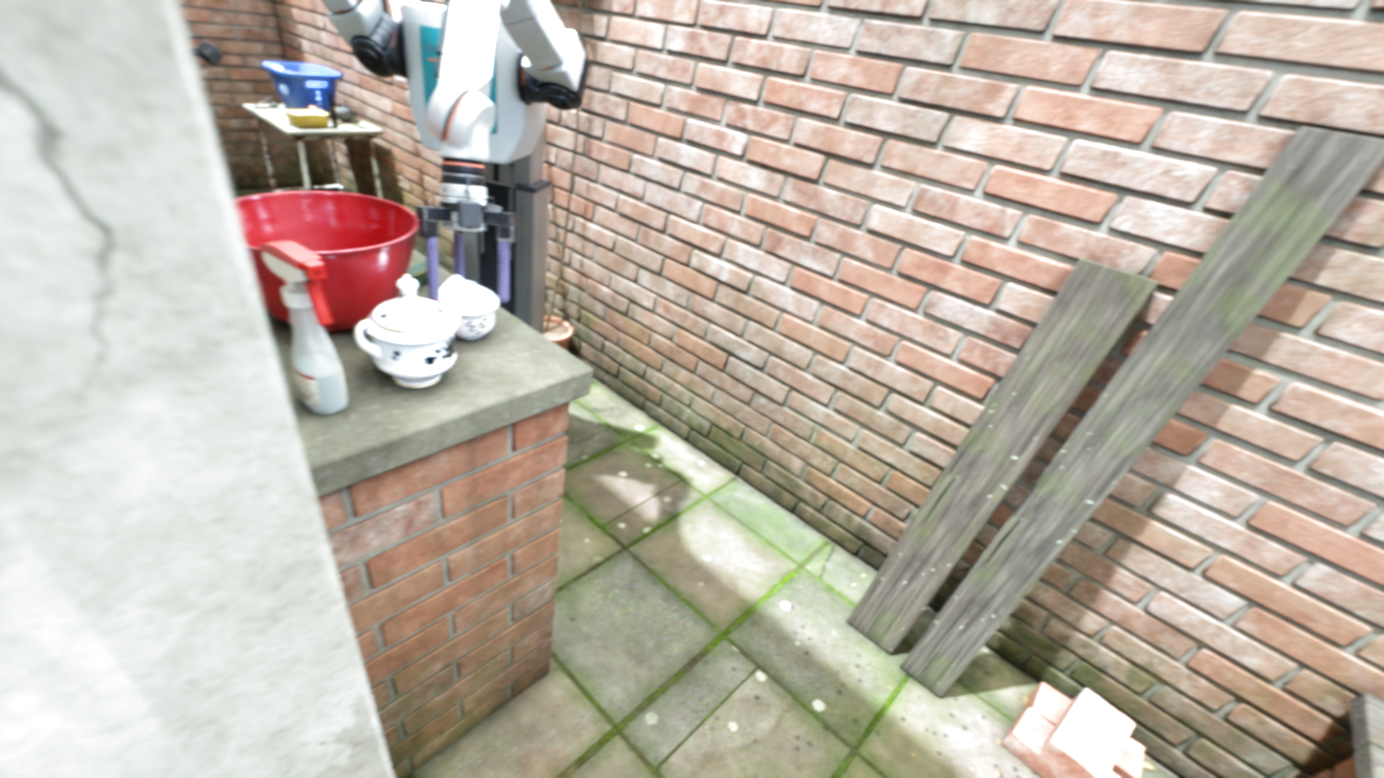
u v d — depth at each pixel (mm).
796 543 1876
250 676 493
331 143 3498
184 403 348
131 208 286
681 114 1757
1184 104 1013
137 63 262
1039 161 1179
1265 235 960
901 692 1486
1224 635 1229
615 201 2075
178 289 316
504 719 1300
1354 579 1064
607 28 1842
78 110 257
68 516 336
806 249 1610
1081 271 1170
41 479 318
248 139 3843
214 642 450
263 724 534
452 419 746
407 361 738
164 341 324
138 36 258
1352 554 1051
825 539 1908
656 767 1261
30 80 243
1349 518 1040
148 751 460
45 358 292
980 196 1277
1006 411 1296
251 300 344
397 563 833
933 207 1347
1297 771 1222
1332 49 881
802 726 1377
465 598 995
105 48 253
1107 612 1380
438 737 1183
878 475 1695
